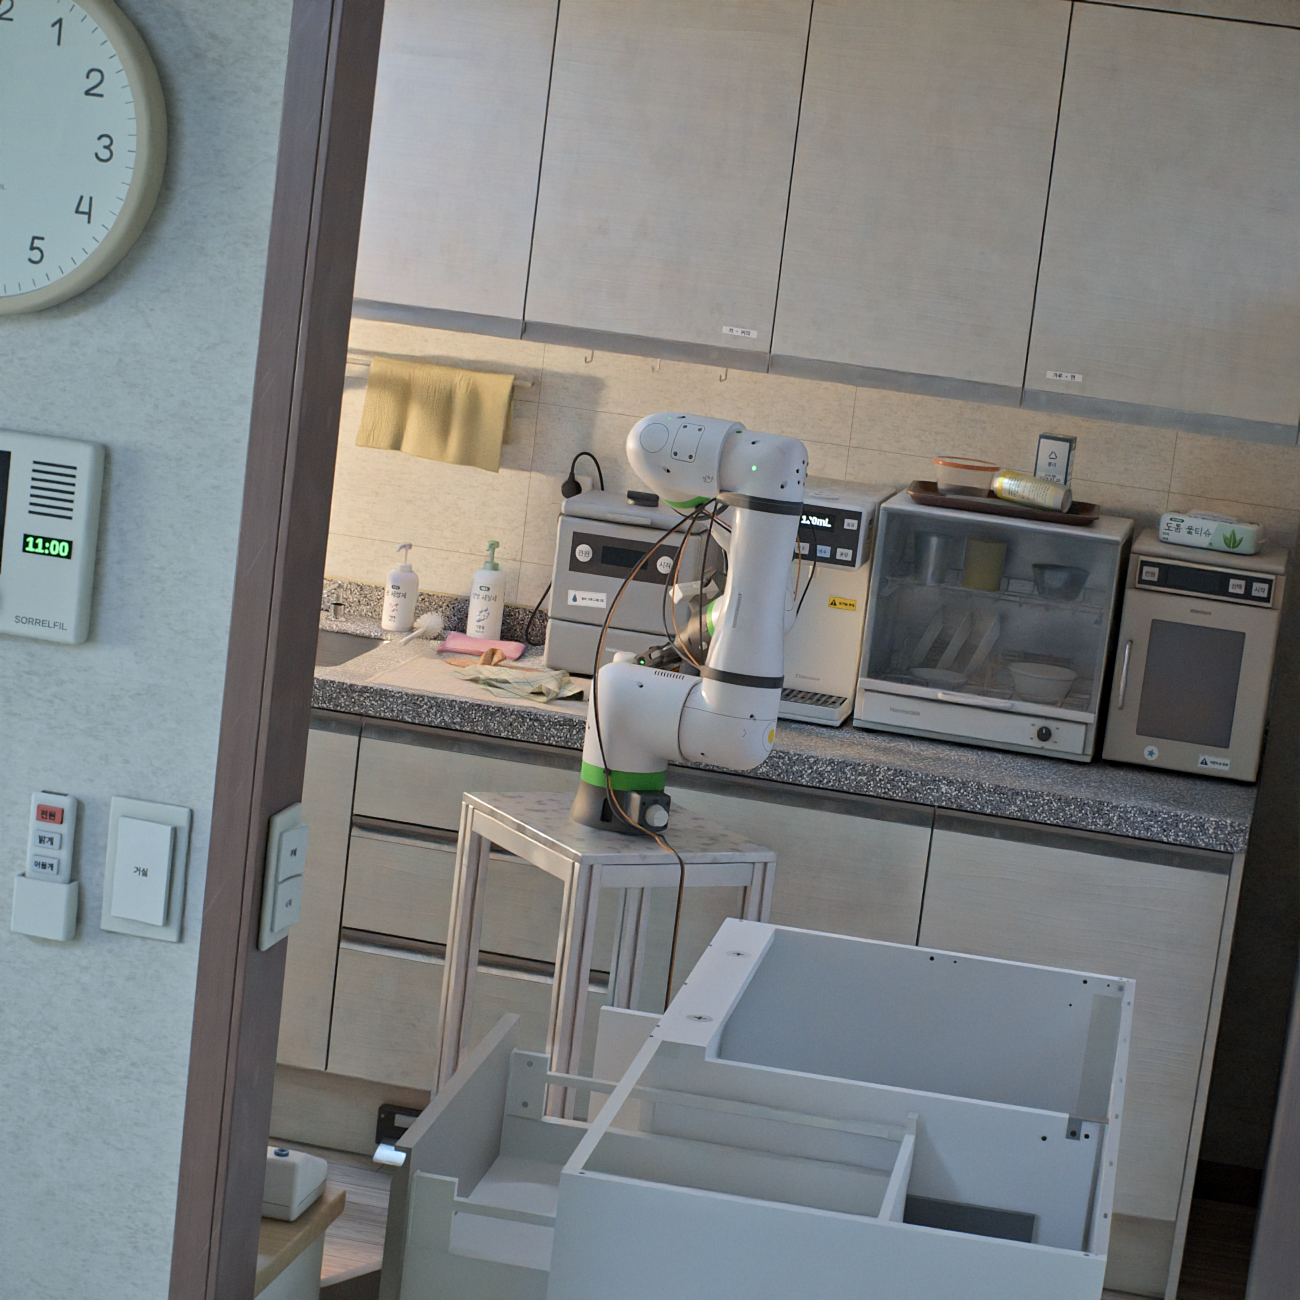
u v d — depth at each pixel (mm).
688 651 5753
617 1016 4042
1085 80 5743
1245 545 5838
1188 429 5790
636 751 5314
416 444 6333
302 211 2755
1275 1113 5579
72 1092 2916
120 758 2863
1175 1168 5615
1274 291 5728
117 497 2831
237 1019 2866
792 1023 4564
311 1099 5974
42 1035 2914
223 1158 2887
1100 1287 3346
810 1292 3394
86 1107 2916
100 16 2728
